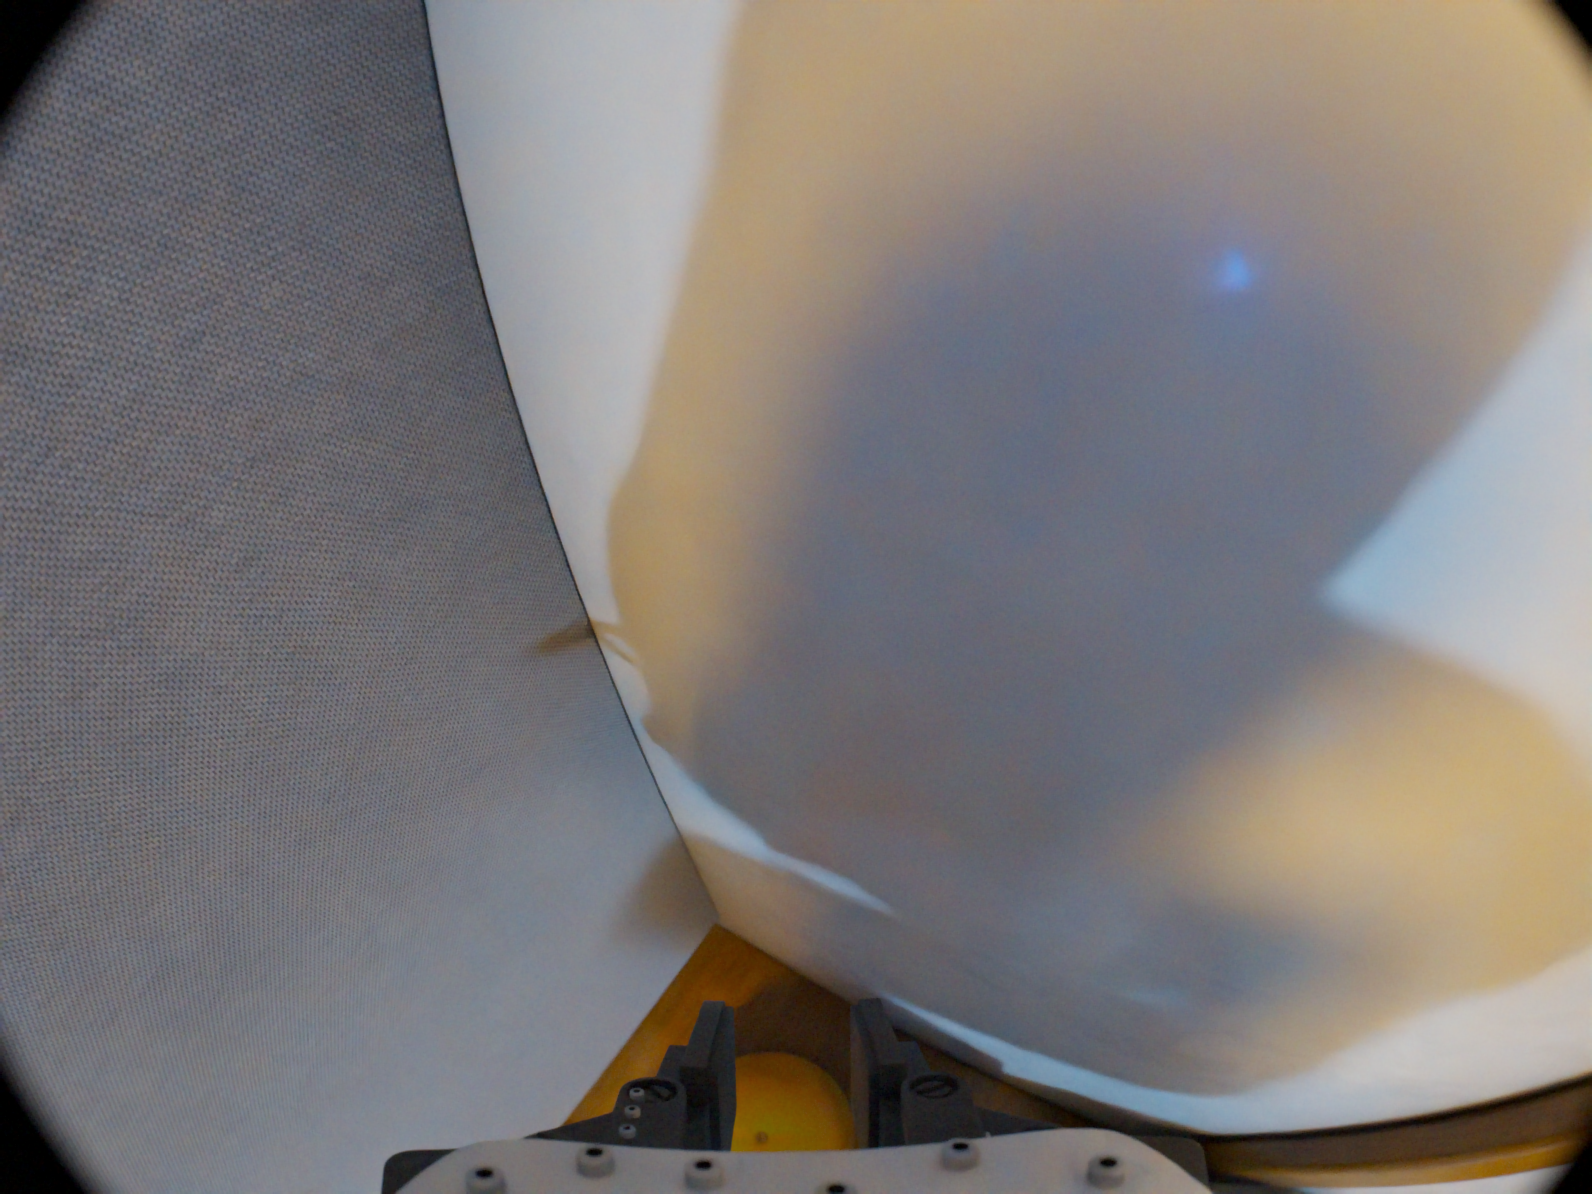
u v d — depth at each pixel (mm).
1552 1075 73
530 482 141
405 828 139
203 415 70
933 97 52
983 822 135
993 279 62
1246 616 70
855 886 210
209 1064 90
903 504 90
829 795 169
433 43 73
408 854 142
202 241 59
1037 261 58
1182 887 111
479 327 111
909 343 73
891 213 63
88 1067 58
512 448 132
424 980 160
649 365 99
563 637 172
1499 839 61
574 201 84
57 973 55
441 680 137
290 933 111
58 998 55
